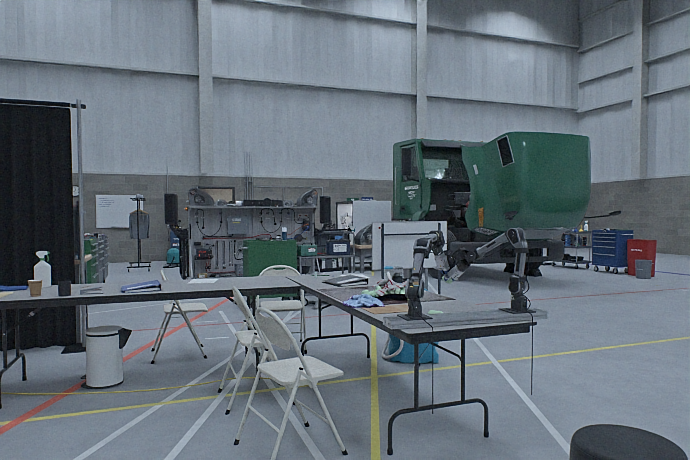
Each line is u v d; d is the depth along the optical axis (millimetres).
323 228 9541
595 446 1661
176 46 14724
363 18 16754
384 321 2535
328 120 16407
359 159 16876
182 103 14844
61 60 13735
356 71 16705
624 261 10942
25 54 13425
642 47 16994
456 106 18098
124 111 14345
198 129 15051
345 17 16496
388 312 2864
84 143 14018
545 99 19413
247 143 15556
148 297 3659
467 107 18206
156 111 14638
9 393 3688
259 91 15636
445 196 11102
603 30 18801
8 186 4764
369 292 3402
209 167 14780
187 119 14940
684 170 15993
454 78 18031
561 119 19744
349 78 16608
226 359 4557
